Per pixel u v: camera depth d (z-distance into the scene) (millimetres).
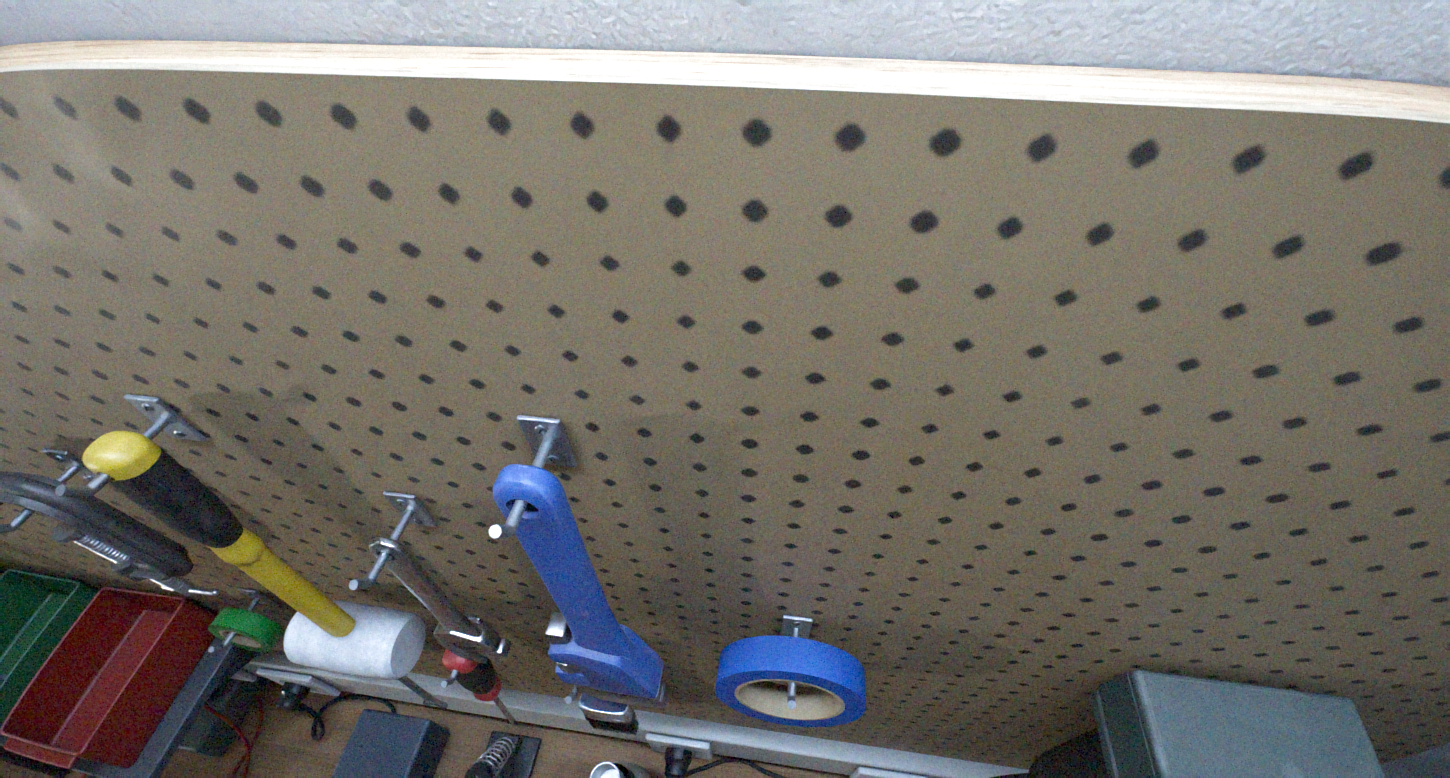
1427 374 198
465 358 266
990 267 191
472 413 299
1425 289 175
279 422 335
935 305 206
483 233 210
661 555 397
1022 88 156
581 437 302
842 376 240
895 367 232
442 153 188
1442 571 284
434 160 190
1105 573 332
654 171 182
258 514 448
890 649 472
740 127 168
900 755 748
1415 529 263
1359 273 174
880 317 214
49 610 728
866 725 673
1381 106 146
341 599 592
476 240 213
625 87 164
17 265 261
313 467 373
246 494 422
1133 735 406
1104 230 176
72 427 380
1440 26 145
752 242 197
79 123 198
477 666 561
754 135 169
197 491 354
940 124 160
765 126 167
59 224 237
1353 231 165
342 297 247
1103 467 261
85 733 638
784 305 216
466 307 241
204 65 180
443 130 182
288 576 435
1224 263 178
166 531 511
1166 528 290
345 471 370
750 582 410
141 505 342
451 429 314
